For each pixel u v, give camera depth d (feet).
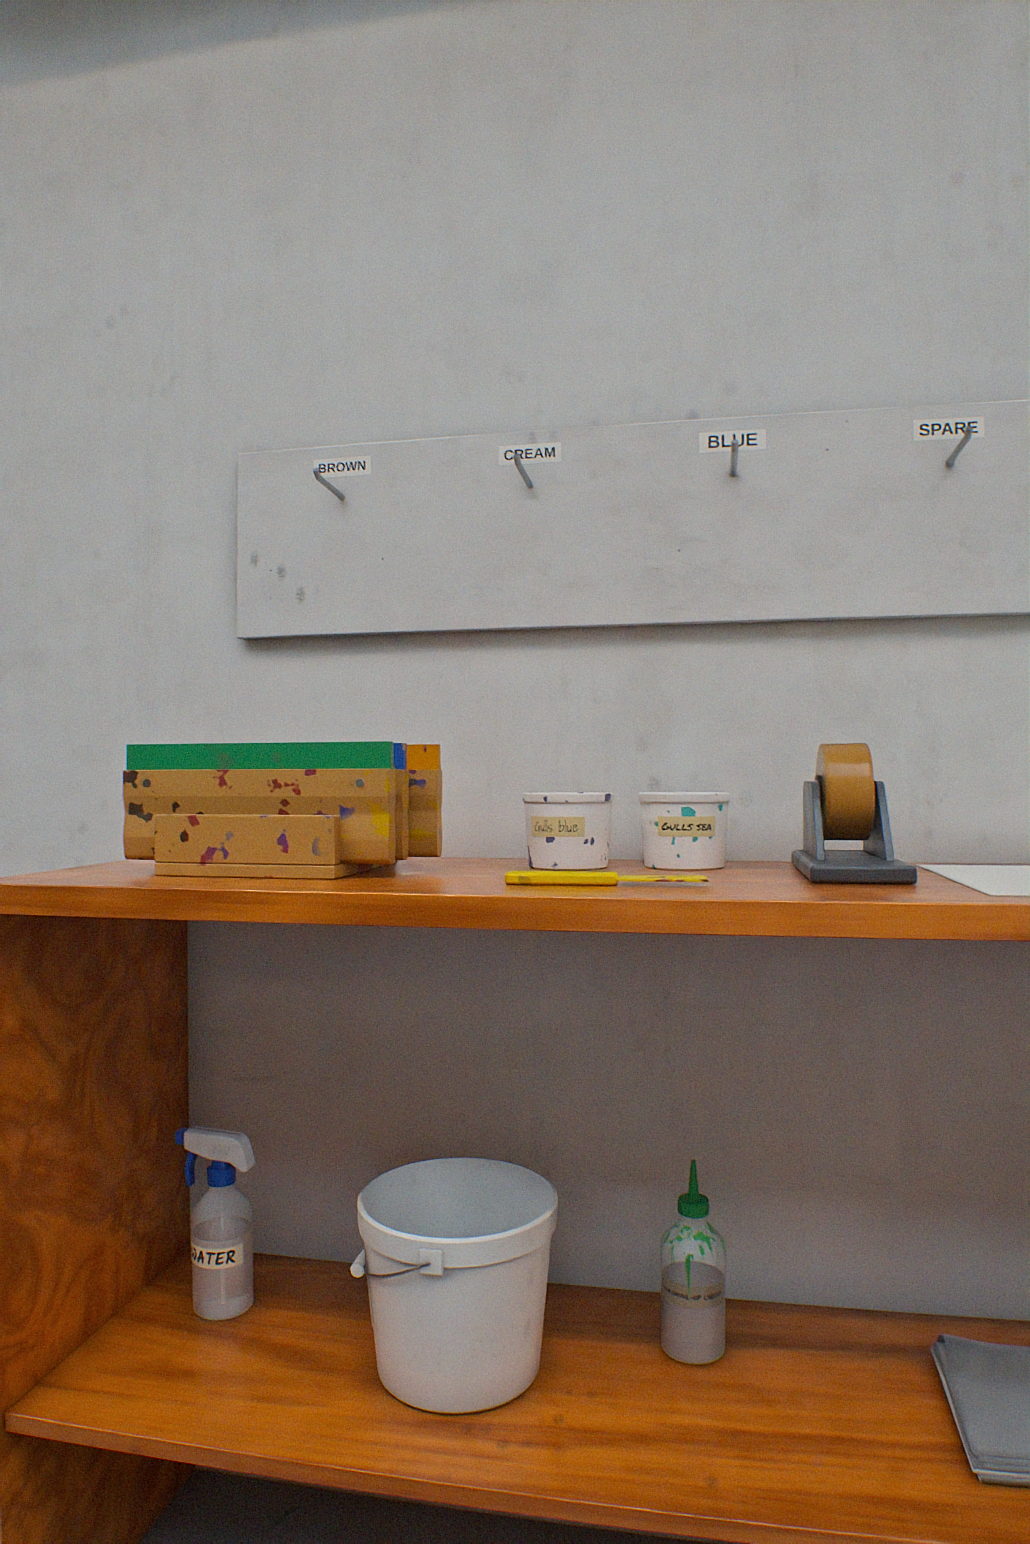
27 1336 3.263
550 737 4.071
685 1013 3.949
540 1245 3.248
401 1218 3.671
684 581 3.908
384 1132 4.187
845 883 3.019
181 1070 4.297
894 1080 3.789
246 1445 3.001
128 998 3.905
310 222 4.311
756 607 3.852
